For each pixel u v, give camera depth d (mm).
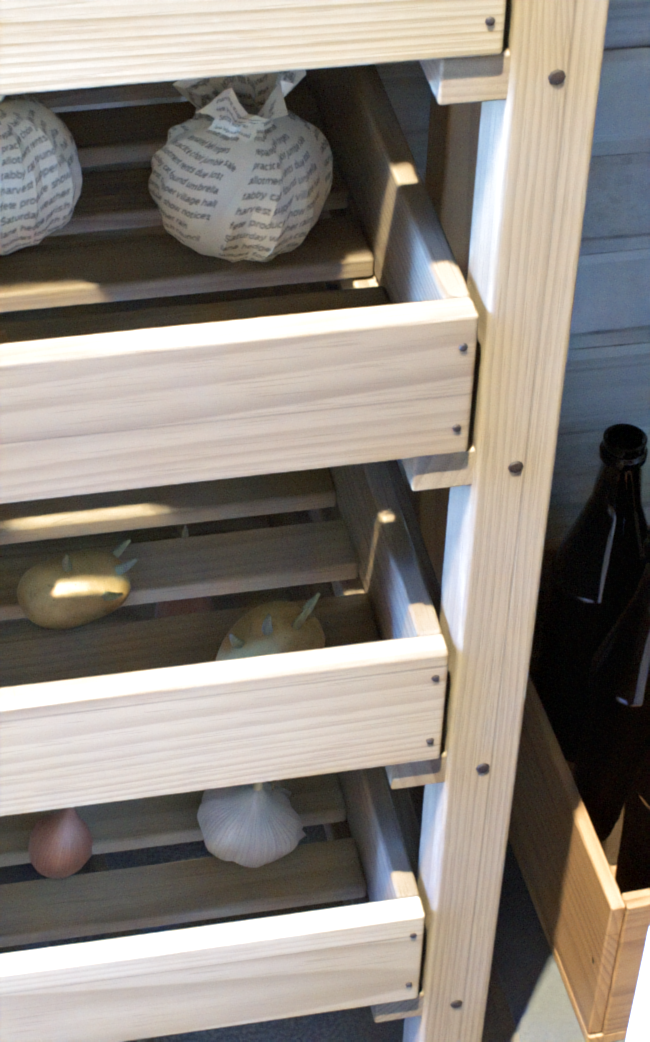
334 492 1205
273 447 930
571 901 1340
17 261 1028
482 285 914
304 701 1035
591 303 1473
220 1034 1348
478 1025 1239
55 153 996
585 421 1540
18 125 996
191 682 1015
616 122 1380
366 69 1043
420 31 813
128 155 1106
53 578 1103
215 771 1055
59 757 1027
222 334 892
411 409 931
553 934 1389
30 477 915
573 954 1351
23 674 1100
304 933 1150
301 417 923
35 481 917
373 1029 1354
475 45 822
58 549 1444
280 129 1000
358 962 1175
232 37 800
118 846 1273
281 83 976
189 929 1149
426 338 908
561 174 870
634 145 1401
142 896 1240
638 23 1337
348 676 1030
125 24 788
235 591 1159
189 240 1009
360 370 912
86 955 1135
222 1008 1179
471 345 915
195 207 993
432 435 943
